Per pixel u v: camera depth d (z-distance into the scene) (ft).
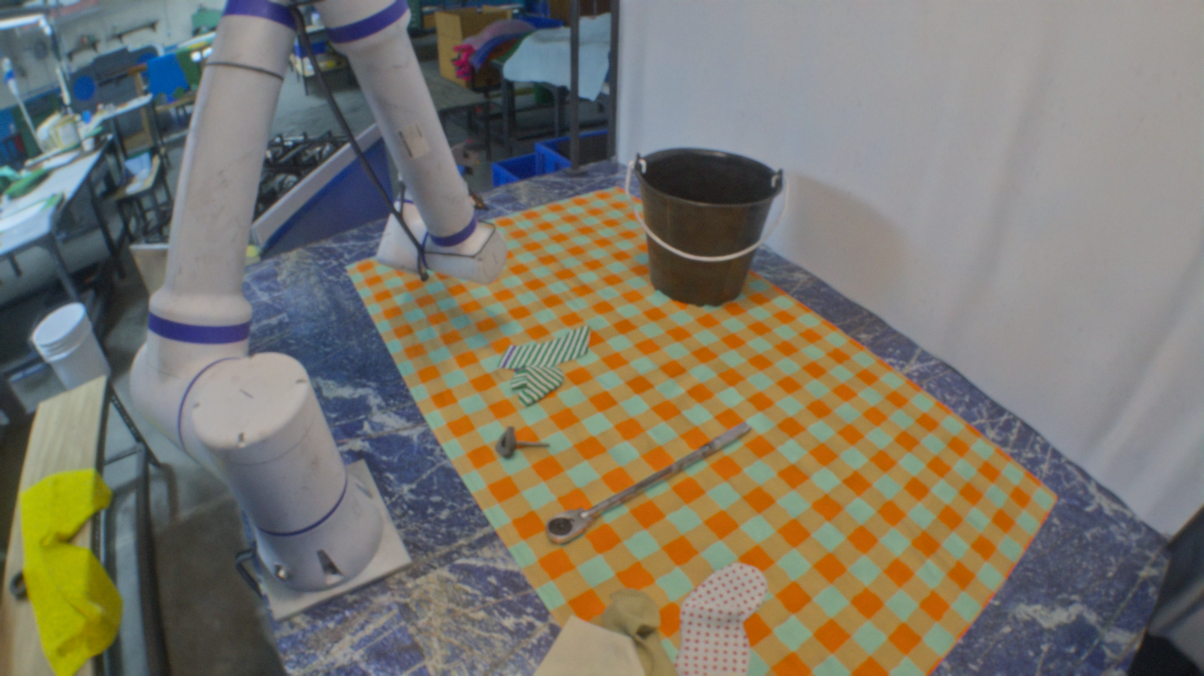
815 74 3.734
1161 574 2.220
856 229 3.989
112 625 3.116
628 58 5.404
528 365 3.461
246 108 1.981
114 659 3.907
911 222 3.584
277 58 2.021
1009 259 3.034
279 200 5.340
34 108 14.590
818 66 3.682
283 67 2.092
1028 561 2.437
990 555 2.493
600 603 2.394
